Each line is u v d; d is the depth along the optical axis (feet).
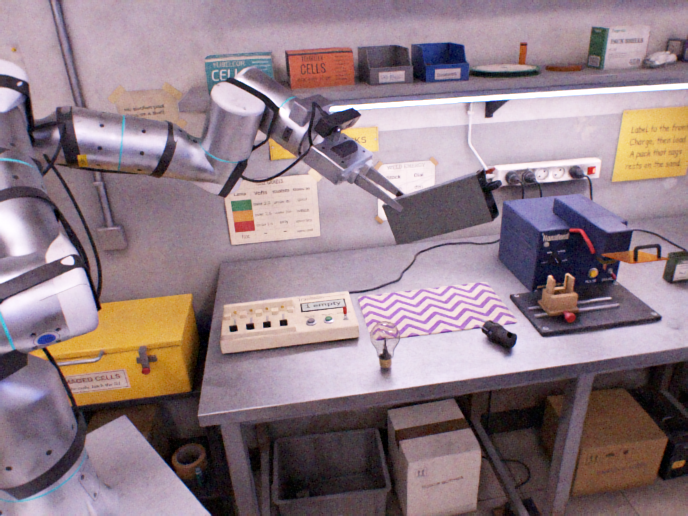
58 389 2.213
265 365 3.563
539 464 6.126
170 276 5.034
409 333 3.810
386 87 3.793
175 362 4.343
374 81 3.894
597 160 5.014
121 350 4.205
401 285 4.486
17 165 2.323
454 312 4.038
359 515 5.298
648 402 6.140
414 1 4.314
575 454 3.963
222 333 3.634
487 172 2.890
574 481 5.594
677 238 5.080
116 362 4.260
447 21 4.420
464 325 3.870
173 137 3.141
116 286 4.994
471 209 2.955
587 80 3.975
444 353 3.593
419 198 3.100
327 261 4.973
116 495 2.642
